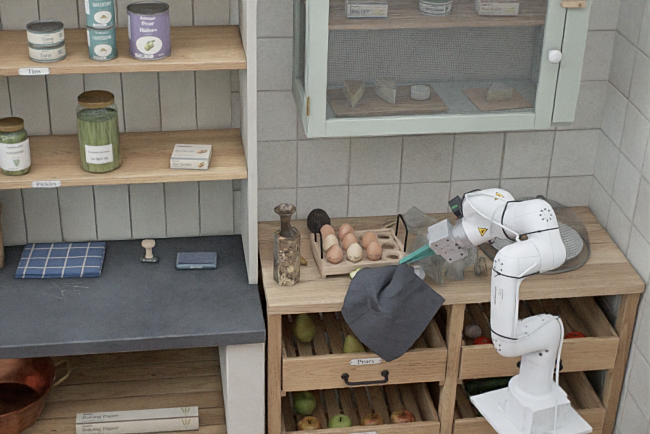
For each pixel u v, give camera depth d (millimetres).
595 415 3127
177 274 2965
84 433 2941
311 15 2564
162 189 3062
